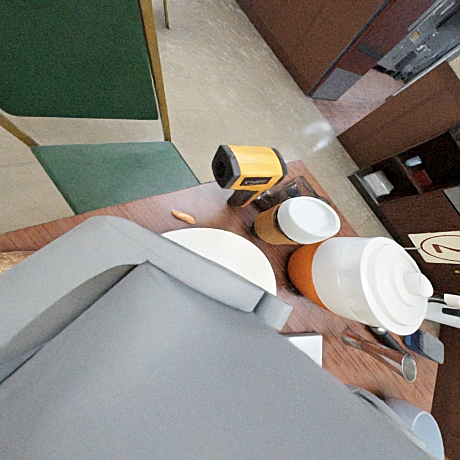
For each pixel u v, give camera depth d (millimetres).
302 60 1981
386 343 307
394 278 167
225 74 1544
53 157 403
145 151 512
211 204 255
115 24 274
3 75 276
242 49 1821
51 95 325
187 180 546
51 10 237
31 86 302
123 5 260
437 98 1453
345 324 303
